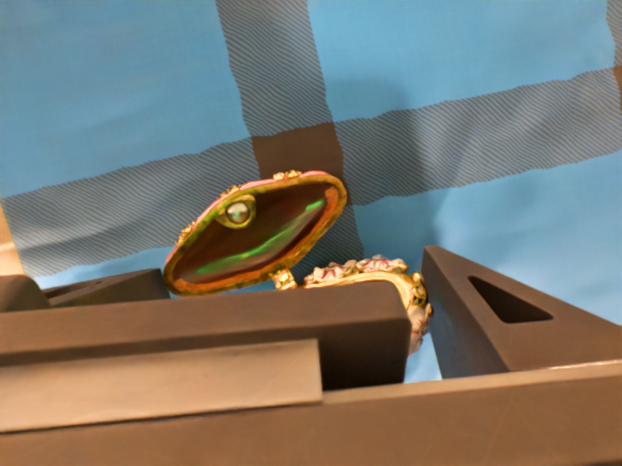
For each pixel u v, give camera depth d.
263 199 0.100
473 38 0.106
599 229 0.114
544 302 0.076
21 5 0.099
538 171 0.111
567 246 0.114
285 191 0.100
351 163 0.108
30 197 0.105
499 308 0.083
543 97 0.109
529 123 0.109
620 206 0.114
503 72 0.107
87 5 0.100
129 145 0.105
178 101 0.104
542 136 0.110
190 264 0.102
